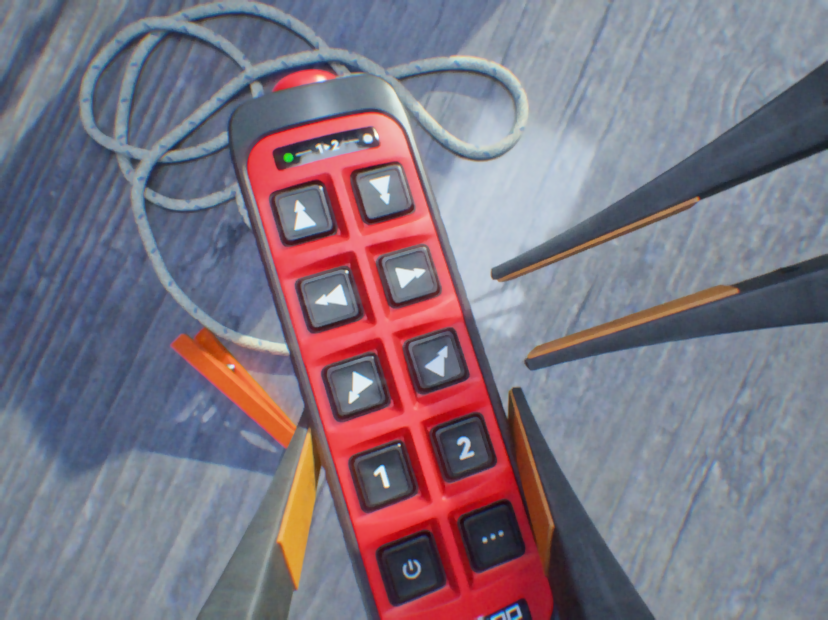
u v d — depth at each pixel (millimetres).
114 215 449
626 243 409
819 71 103
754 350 399
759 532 397
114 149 430
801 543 394
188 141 444
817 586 393
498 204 419
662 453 404
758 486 397
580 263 412
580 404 410
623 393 408
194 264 441
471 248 420
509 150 418
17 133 458
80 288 451
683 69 407
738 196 402
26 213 456
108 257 449
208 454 438
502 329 417
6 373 456
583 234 128
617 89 411
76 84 454
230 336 427
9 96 459
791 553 395
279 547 120
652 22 410
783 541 395
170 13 447
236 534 435
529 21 418
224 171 440
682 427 403
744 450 399
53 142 455
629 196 122
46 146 455
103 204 450
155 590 440
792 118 106
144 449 443
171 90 446
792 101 105
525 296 416
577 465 410
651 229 407
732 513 399
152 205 446
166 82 446
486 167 420
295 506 132
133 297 446
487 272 419
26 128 457
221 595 106
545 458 135
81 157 452
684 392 403
